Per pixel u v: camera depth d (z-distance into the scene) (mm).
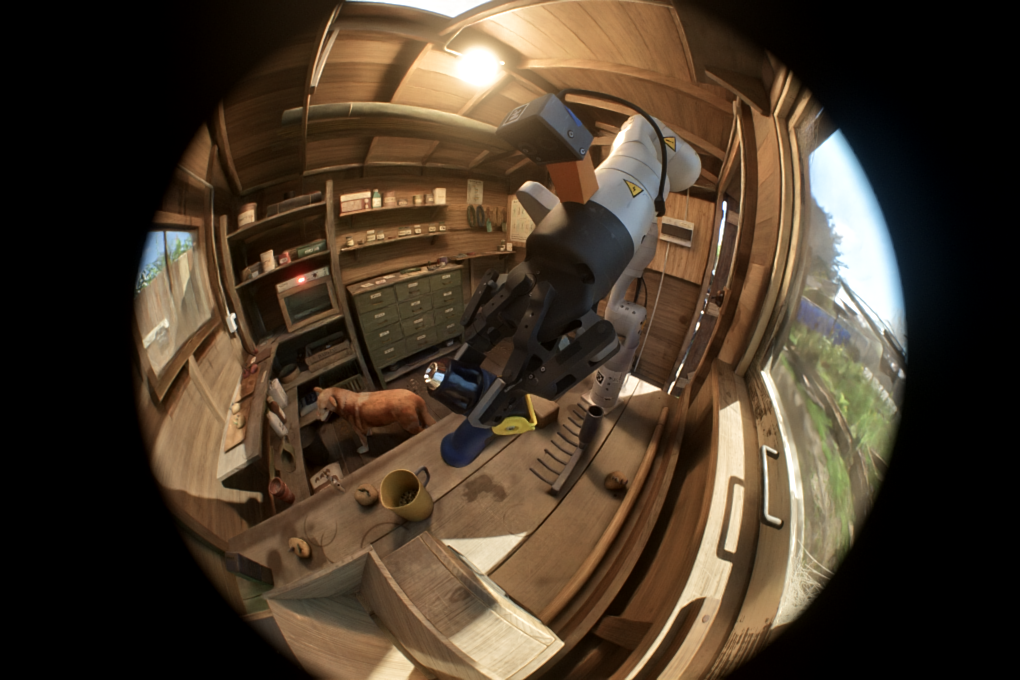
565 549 316
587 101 908
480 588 111
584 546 318
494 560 295
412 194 1634
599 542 308
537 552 313
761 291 257
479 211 2285
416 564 121
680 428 493
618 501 402
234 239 465
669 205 1390
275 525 187
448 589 106
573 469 480
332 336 1499
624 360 560
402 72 451
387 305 1625
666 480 368
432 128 973
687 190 1204
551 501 415
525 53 469
